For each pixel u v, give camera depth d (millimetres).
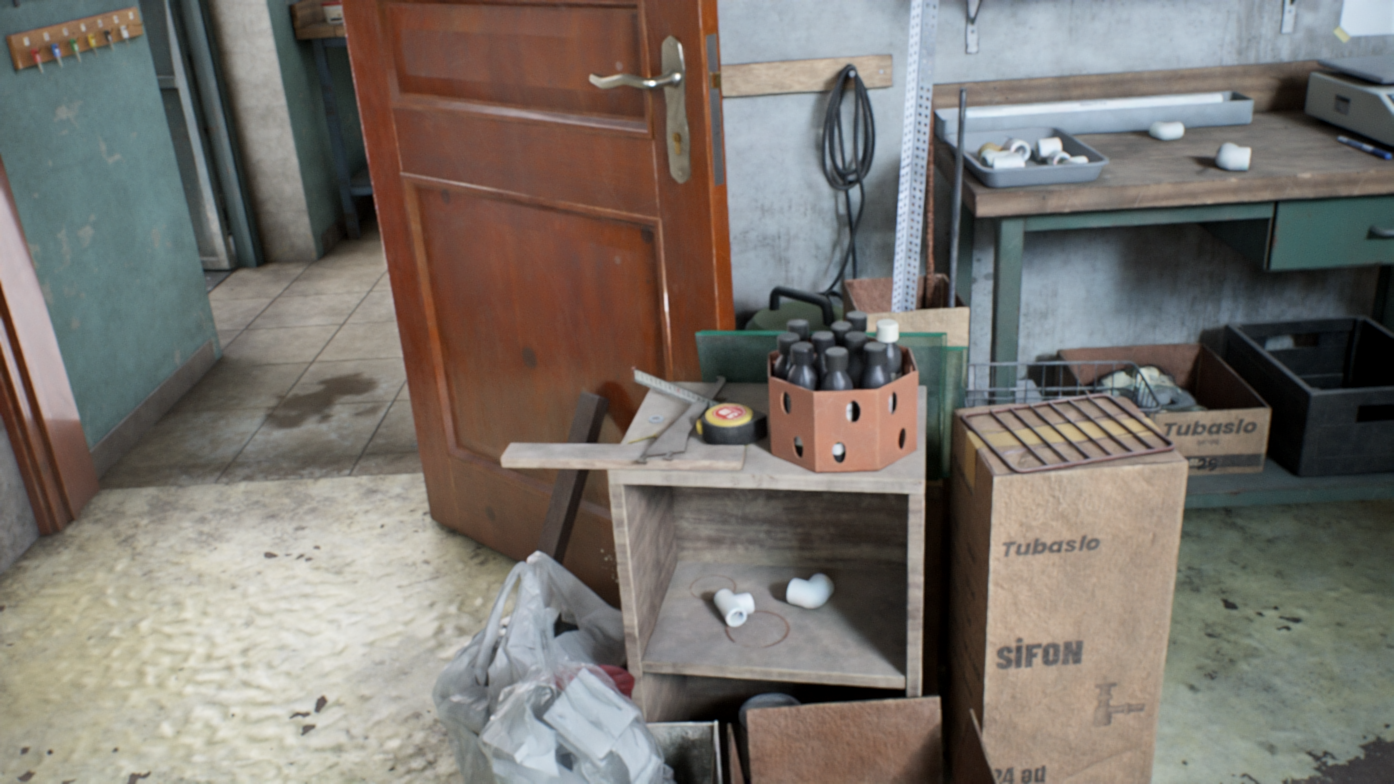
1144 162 1969
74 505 2753
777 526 1718
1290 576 2233
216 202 4467
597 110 1852
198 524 2701
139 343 3201
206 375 3563
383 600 2359
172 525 2704
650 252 1879
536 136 1955
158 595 2431
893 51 2263
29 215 2727
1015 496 1436
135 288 3196
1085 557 1475
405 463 2922
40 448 2653
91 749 1994
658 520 1641
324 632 2269
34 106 2770
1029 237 2406
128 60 3225
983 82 2255
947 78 2282
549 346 2131
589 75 1827
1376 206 1895
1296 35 2242
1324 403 2064
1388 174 1835
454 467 2492
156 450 3088
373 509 2713
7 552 2578
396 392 3344
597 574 2270
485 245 2157
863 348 1396
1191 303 2458
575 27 1816
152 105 3347
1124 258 2421
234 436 3138
